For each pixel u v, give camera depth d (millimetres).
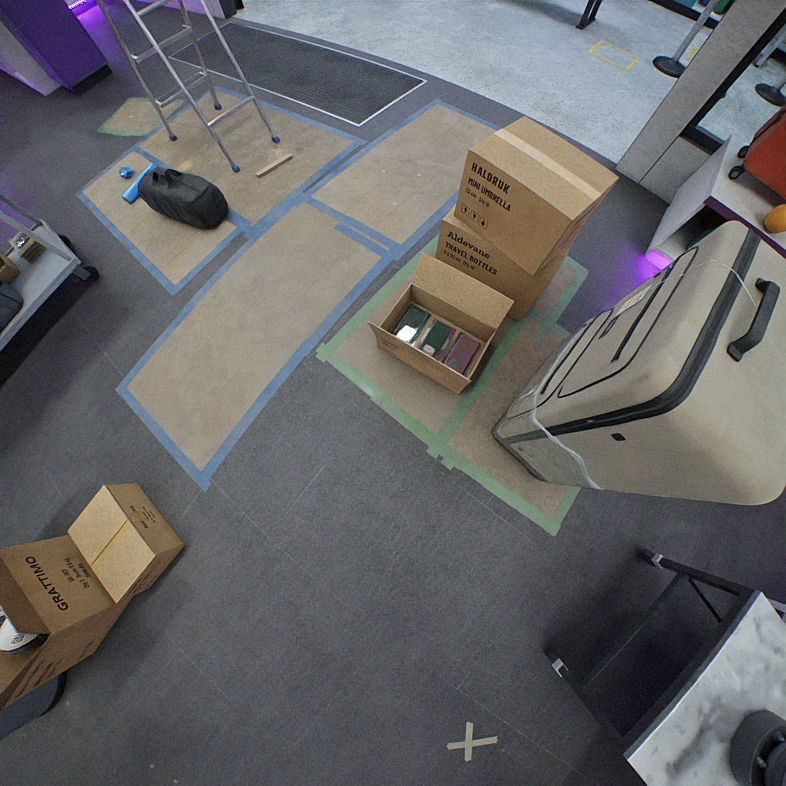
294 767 770
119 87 1735
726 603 872
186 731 791
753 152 748
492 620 894
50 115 1695
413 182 1349
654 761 457
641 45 1850
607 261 1238
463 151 1414
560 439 620
